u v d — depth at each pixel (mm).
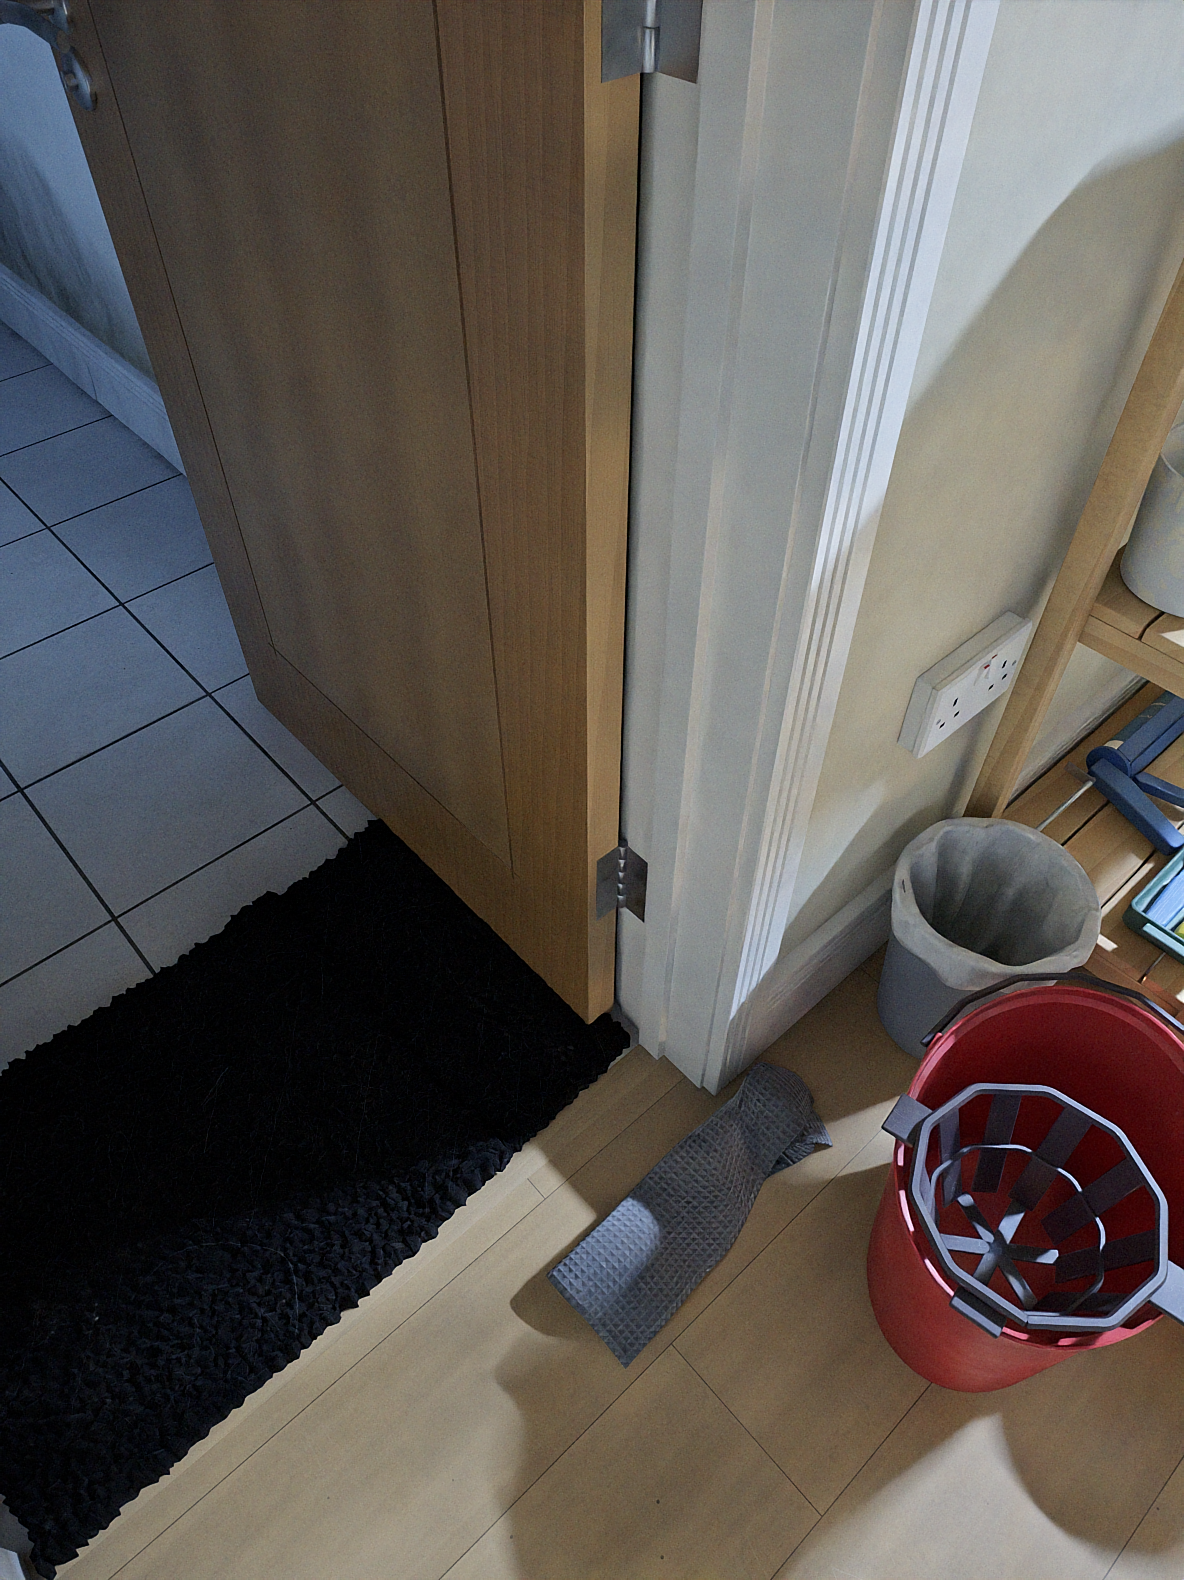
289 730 1601
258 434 1114
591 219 602
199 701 1662
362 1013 1266
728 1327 1059
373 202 746
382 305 805
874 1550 938
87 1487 957
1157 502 962
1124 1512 956
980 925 1256
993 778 1186
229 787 1542
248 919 1346
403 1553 939
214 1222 1117
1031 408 806
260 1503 964
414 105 660
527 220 636
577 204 598
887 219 528
